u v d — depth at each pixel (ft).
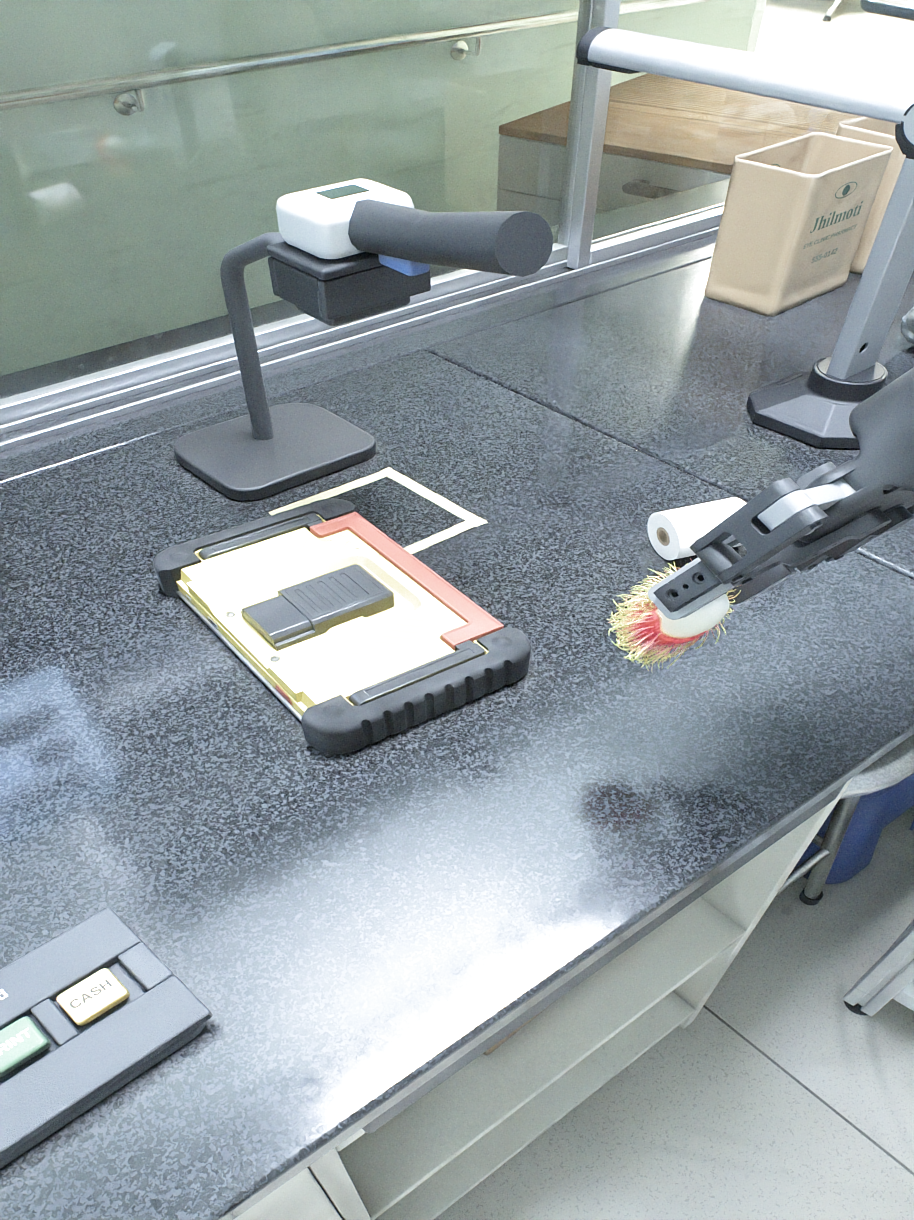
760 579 1.651
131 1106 1.395
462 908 1.635
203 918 1.620
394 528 2.431
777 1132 4.029
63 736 1.916
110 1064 1.381
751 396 2.847
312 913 1.627
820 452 2.702
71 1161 1.341
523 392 2.952
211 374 3.025
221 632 2.099
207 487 2.563
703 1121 4.060
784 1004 4.440
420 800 1.803
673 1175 3.906
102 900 1.644
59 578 2.280
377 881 1.674
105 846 1.725
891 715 1.966
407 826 1.759
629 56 2.528
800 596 2.242
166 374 2.974
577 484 2.580
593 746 1.902
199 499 2.522
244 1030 1.479
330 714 1.831
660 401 2.910
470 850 1.722
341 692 1.889
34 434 2.713
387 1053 1.453
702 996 3.990
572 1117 4.070
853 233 3.342
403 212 1.694
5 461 2.652
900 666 2.072
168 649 2.102
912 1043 4.308
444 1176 3.633
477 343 3.189
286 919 1.619
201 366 3.030
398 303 1.982
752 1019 4.387
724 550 1.400
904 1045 4.301
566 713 1.967
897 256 2.395
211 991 1.525
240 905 1.638
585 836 1.745
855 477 1.320
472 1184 3.613
